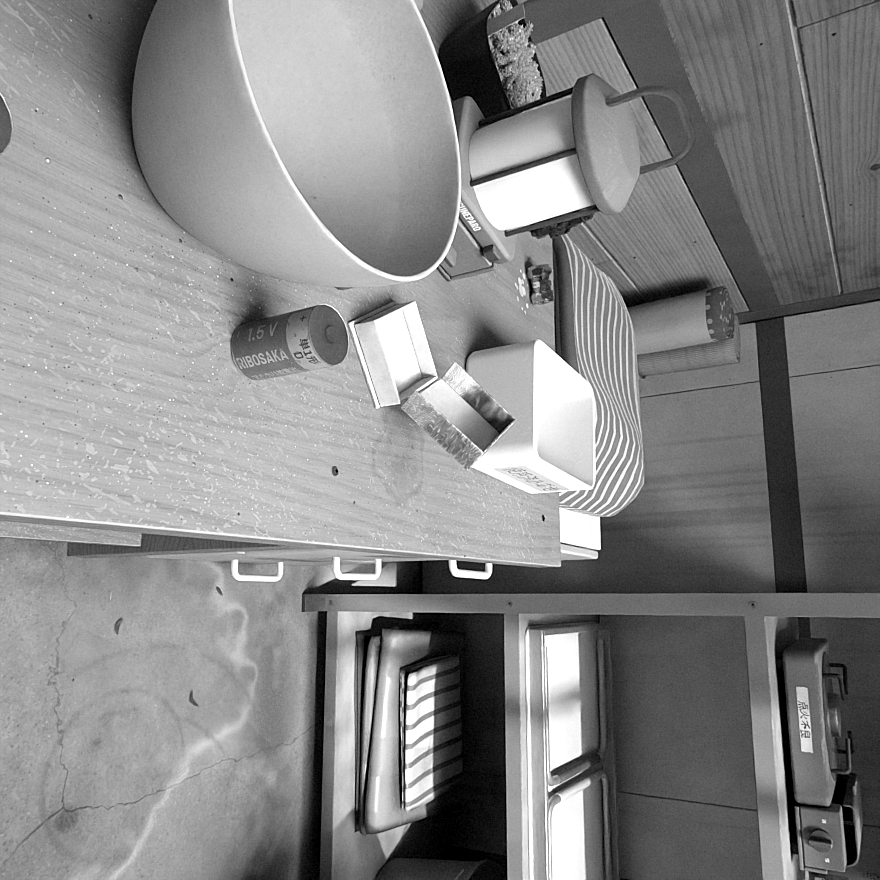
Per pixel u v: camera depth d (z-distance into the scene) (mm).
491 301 736
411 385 580
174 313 397
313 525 478
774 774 1117
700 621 1651
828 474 1565
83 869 1154
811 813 1145
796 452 1603
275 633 1554
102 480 351
